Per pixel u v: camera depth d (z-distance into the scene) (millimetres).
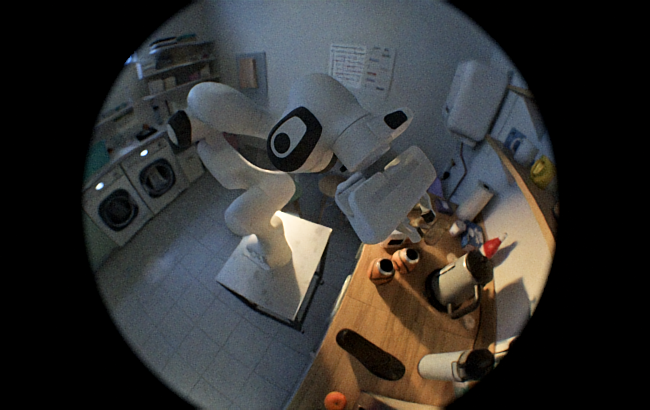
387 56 1256
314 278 1475
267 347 1049
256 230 481
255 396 779
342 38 1312
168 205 1921
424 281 597
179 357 853
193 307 1165
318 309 1289
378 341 453
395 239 647
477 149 1027
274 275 696
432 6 788
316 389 350
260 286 657
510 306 373
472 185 1001
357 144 232
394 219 219
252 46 1677
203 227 1748
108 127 1175
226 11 1396
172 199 1961
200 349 944
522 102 515
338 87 238
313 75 243
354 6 1051
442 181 1542
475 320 465
